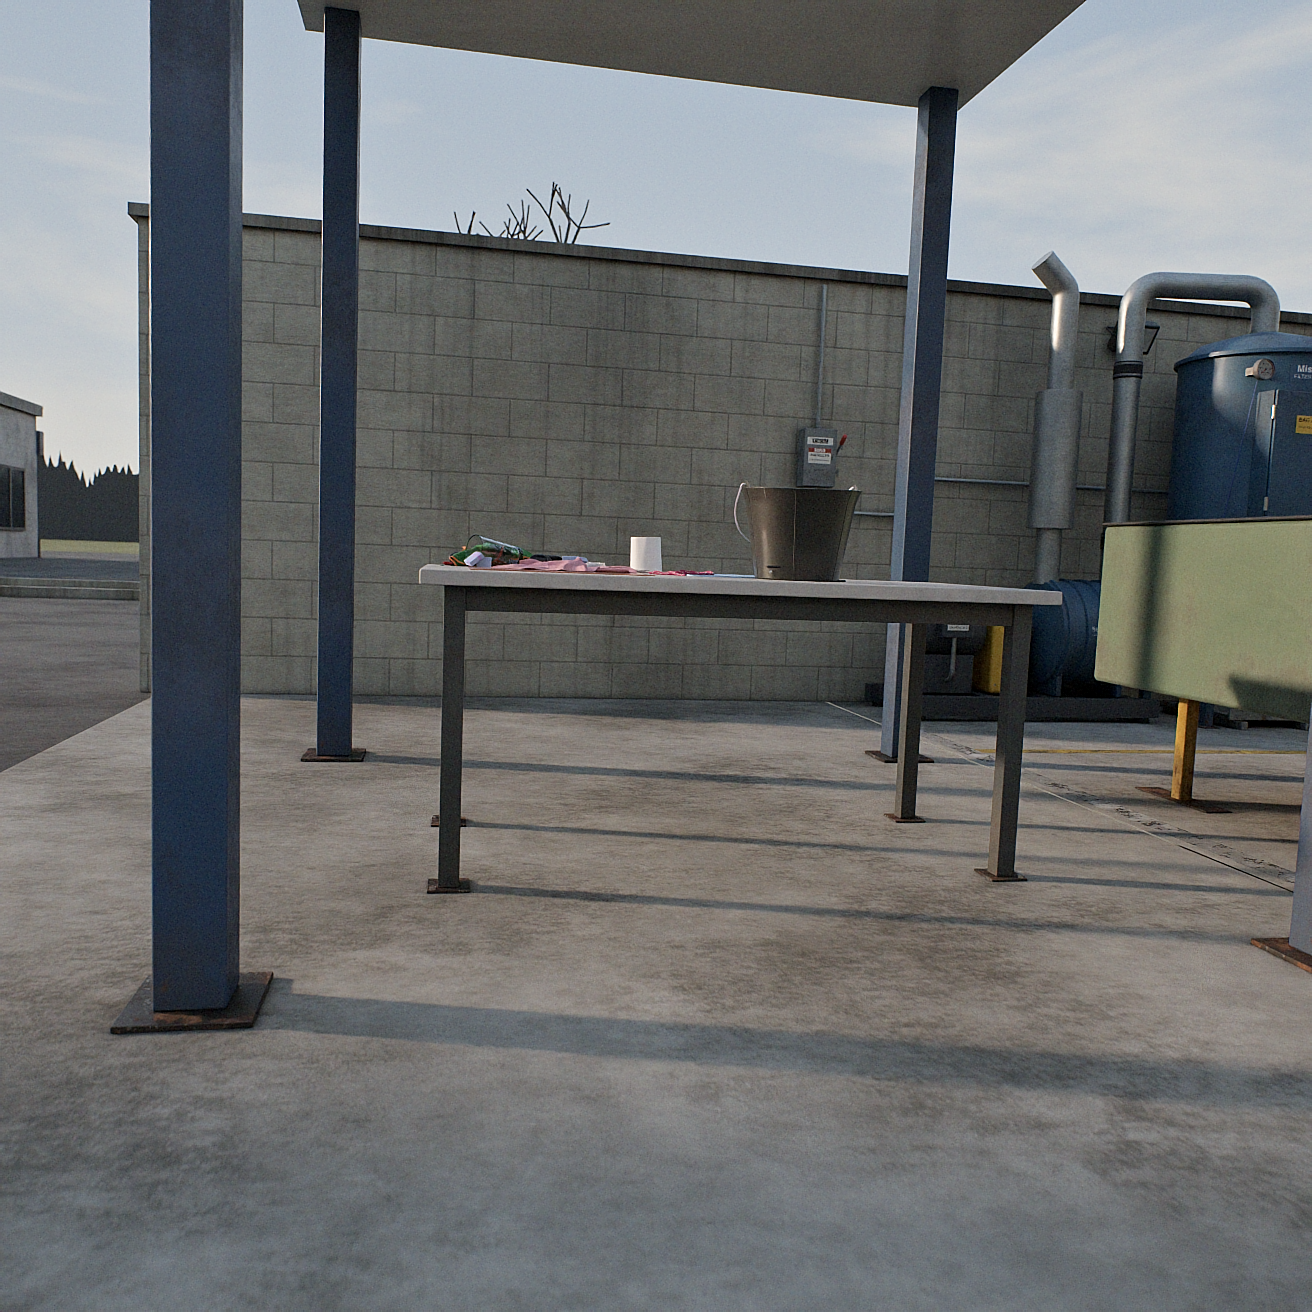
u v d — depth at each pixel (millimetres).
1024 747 4977
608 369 5921
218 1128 1491
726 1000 1991
